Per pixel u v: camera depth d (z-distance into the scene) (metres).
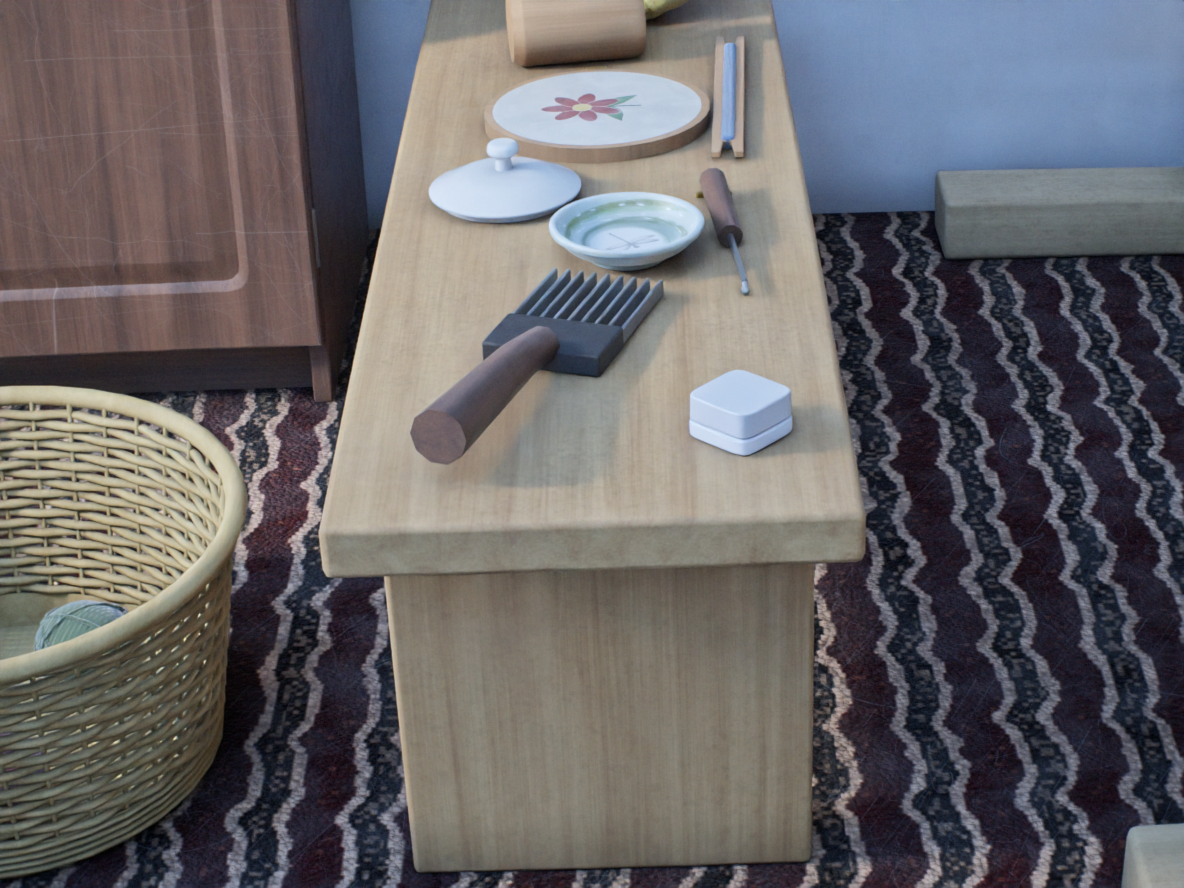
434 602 1.397
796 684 1.422
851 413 1.994
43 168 1.927
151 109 1.903
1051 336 2.102
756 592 1.392
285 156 1.921
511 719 1.435
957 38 2.265
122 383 2.075
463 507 1.284
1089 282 2.195
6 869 1.484
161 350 2.004
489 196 1.608
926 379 2.041
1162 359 2.056
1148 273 2.208
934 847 1.493
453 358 1.437
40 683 1.409
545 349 1.391
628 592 1.392
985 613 1.723
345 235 2.159
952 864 1.478
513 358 1.358
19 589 1.740
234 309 1.985
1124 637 1.687
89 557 1.842
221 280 1.977
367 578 1.800
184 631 1.482
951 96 2.293
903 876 1.470
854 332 2.123
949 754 1.578
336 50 2.125
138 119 1.907
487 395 1.316
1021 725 1.602
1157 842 1.389
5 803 1.455
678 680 1.421
